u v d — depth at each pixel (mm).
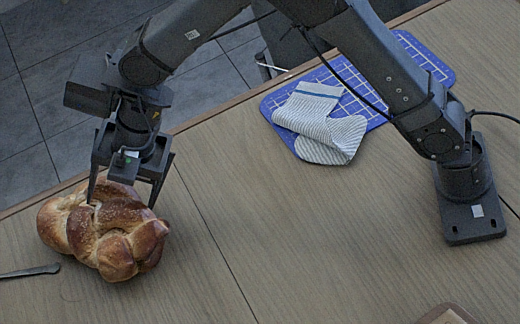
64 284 1373
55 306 1347
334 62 1552
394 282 1217
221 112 1549
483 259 1205
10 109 3060
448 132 1189
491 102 1395
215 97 2820
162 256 1359
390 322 1177
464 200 1260
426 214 1281
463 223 1239
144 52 1180
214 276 1306
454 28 1534
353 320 1194
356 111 1456
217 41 3016
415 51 1516
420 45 1523
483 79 1434
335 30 1104
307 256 1286
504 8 1535
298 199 1364
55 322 1326
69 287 1366
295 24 1103
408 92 1157
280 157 1435
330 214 1328
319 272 1261
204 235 1365
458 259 1215
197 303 1281
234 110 1541
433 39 1530
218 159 1470
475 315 1151
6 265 1433
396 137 1398
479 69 1451
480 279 1185
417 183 1324
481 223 1232
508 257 1197
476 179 1245
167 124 2793
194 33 1147
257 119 1510
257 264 1300
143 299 1312
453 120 1193
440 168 1247
